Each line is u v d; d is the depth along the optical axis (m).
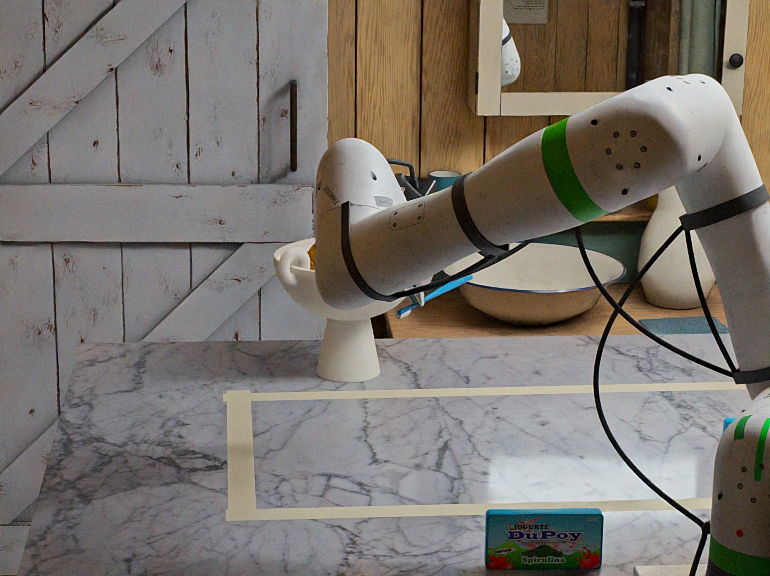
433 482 2.537
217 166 3.609
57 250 3.645
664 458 2.640
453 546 2.322
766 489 2.006
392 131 3.772
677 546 2.331
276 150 3.604
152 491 2.491
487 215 2.104
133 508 2.431
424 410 2.832
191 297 3.664
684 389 2.948
